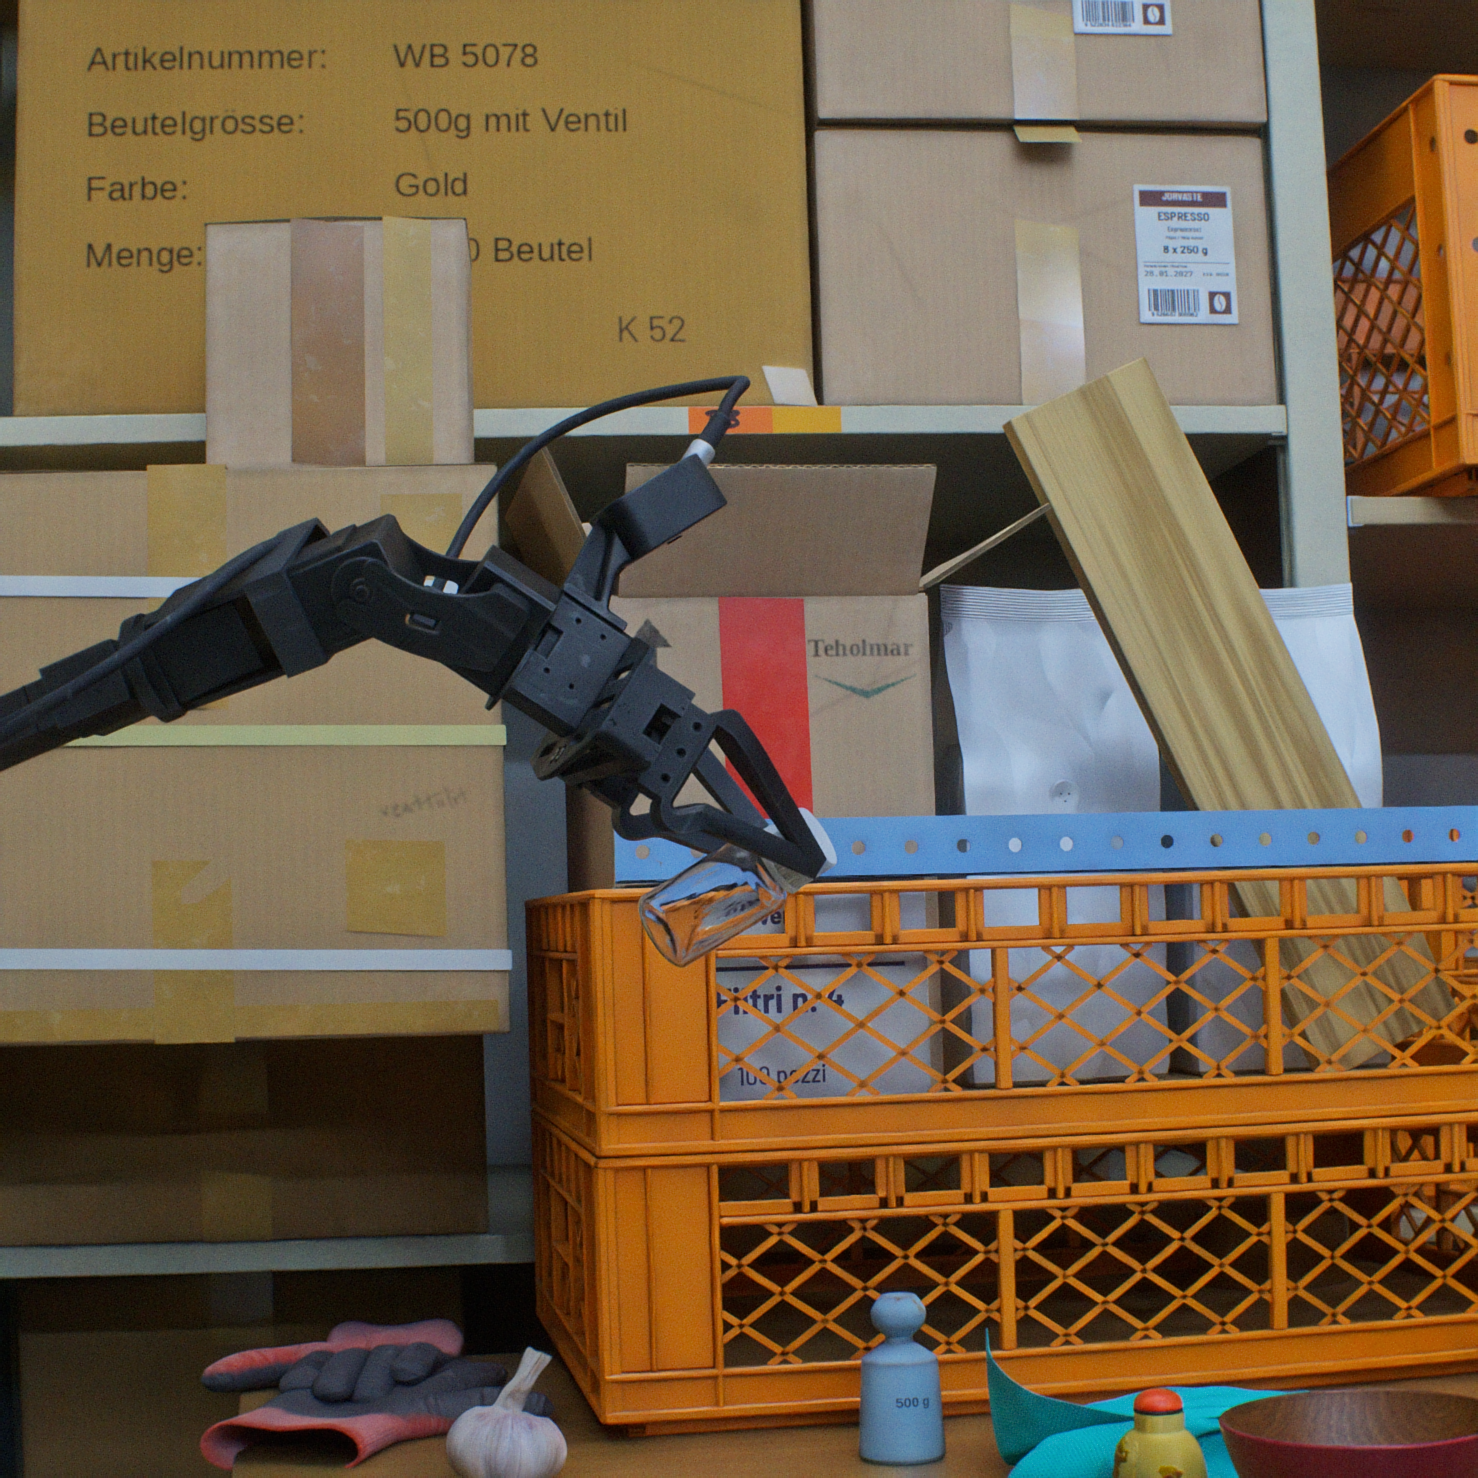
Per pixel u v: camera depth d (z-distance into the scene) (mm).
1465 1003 1423
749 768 1013
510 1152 2303
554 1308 1572
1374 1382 1405
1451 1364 1417
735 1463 1261
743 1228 1776
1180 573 1586
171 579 1530
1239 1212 1737
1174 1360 1378
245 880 1524
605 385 1809
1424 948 1597
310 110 1797
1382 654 2431
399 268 1584
